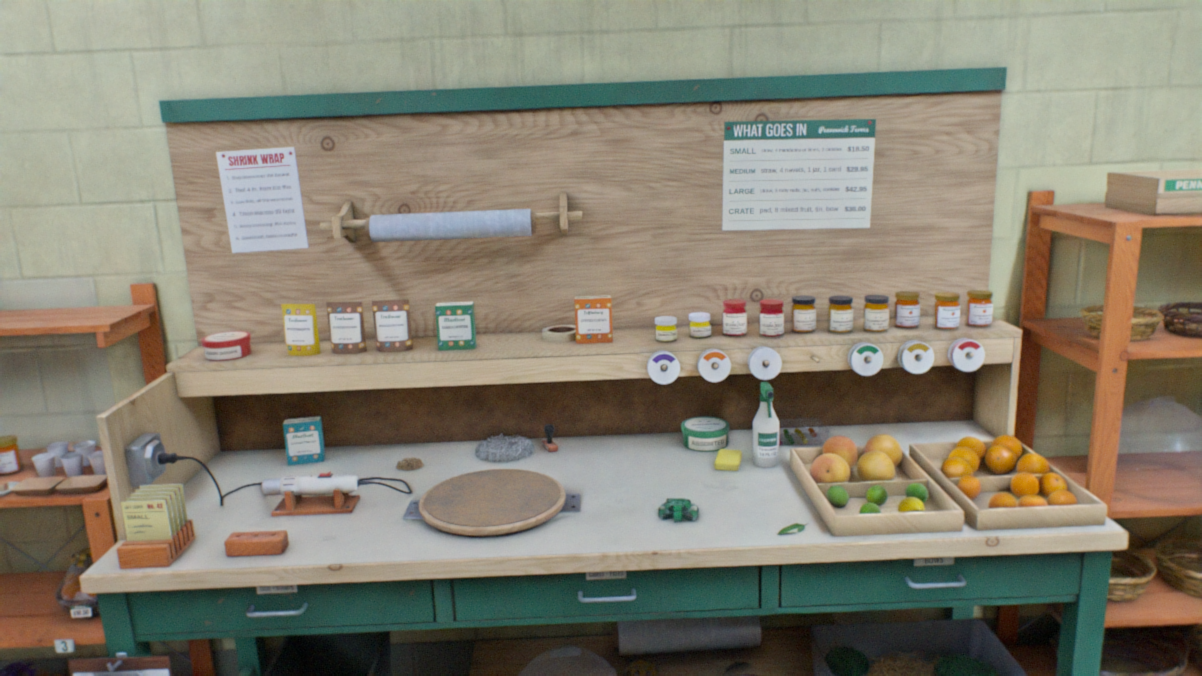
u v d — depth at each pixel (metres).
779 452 2.482
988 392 2.559
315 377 2.388
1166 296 2.601
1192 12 2.415
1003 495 2.002
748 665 2.622
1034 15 2.411
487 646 2.769
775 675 2.571
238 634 2.021
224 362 2.381
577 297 2.420
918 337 2.387
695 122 2.449
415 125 2.440
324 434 2.651
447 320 2.392
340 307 2.411
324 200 2.484
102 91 2.421
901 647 2.558
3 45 2.390
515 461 2.493
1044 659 2.758
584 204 2.497
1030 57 2.437
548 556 1.944
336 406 2.631
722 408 2.651
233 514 2.222
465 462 2.500
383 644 2.414
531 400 2.636
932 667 2.463
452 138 2.449
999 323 2.468
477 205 2.494
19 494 2.281
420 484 2.360
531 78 2.430
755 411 2.655
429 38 2.402
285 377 2.387
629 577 2.000
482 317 2.570
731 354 2.390
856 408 2.657
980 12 2.407
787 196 2.500
